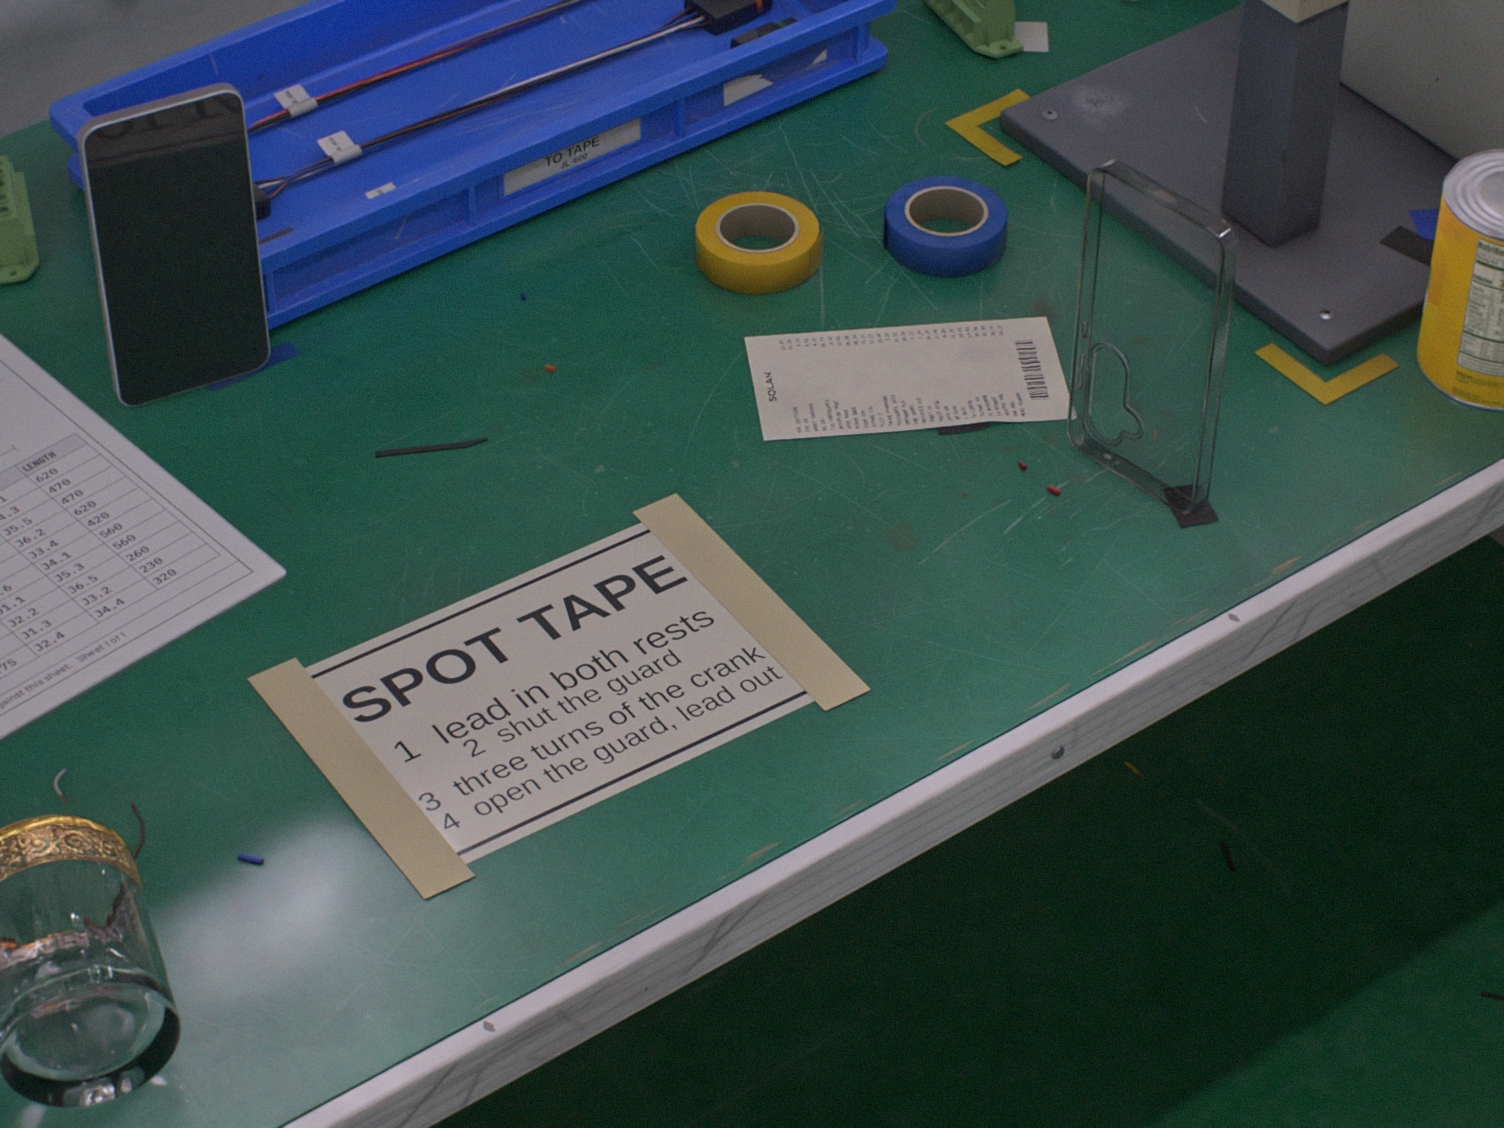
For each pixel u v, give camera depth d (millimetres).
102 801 1471
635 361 1694
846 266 1751
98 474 1625
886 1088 2380
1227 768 2611
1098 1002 2439
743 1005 2434
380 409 1665
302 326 1712
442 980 1400
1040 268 1752
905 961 2466
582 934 1419
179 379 1665
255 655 1538
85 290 1732
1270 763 2615
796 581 1578
